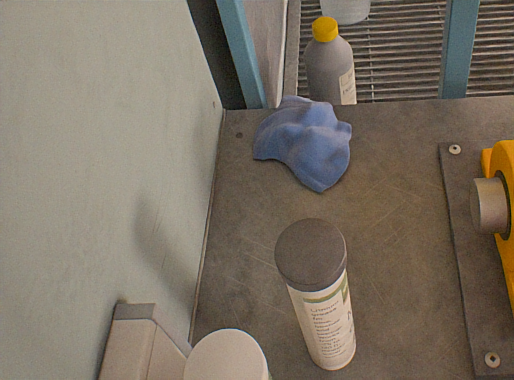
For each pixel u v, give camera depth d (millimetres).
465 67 902
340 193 770
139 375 437
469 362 619
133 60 542
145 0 581
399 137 823
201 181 742
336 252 462
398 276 688
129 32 536
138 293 524
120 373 438
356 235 727
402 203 752
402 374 616
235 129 856
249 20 948
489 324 628
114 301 475
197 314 677
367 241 721
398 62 1265
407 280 684
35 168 372
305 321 525
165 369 485
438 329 644
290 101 869
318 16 1490
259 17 1045
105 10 488
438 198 753
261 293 687
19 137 357
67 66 420
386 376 616
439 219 733
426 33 1320
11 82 352
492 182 617
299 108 841
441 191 760
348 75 1046
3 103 343
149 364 453
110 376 437
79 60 438
